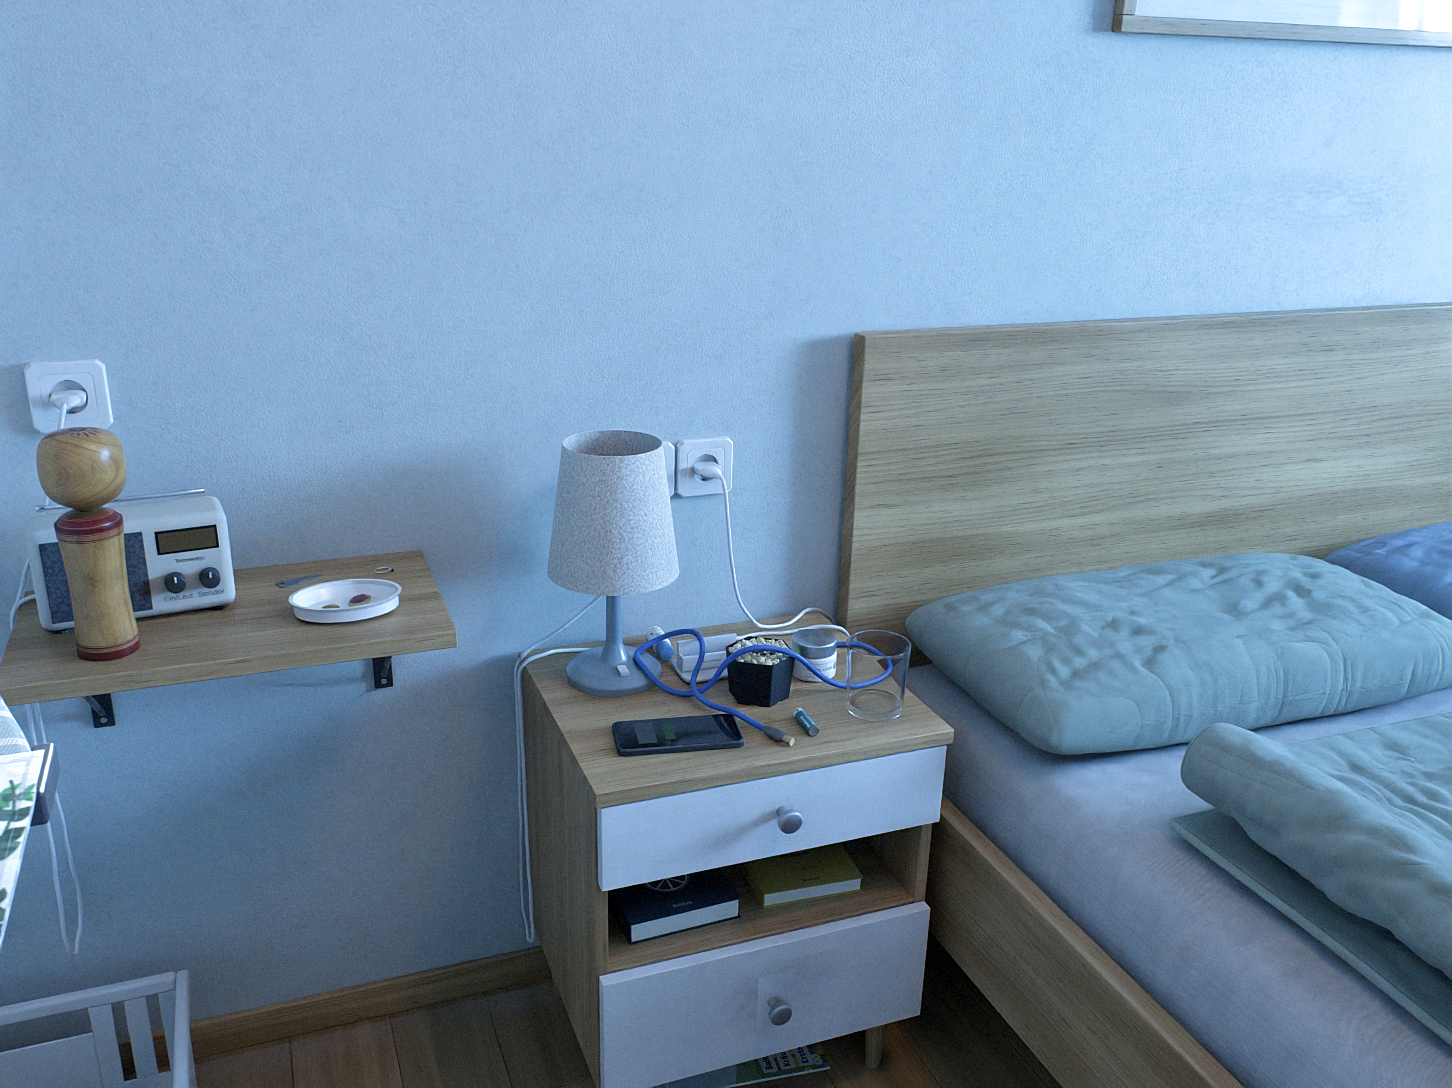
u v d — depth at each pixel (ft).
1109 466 6.320
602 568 4.923
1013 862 5.170
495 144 4.859
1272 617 5.692
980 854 5.098
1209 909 4.288
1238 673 5.223
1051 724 4.960
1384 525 7.205
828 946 5.144
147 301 4.599
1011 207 5.783
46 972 5.326
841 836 4.970
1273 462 6.722
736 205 5.297
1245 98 6.050
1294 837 4.077
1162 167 6.010
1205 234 6.235
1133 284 6.178
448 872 5.881
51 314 4.500
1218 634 5.428
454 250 4.937
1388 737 4.787
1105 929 4.625
